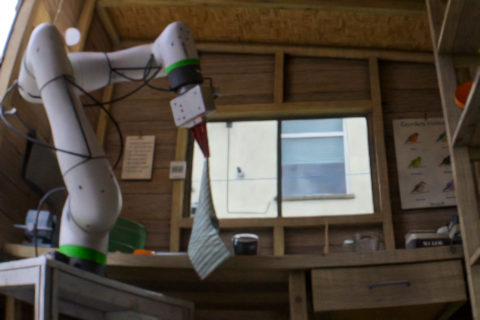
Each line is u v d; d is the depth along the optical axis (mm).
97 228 1071
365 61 2626
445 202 2287
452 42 1655
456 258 1441
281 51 2551
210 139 7417
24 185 1496
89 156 1044
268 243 2117
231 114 2365
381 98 2530
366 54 2592
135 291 1056
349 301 1346
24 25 1477
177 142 2242
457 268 1425
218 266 1337
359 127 7803
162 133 2301
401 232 2212
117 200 1069
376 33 2525
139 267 1308
